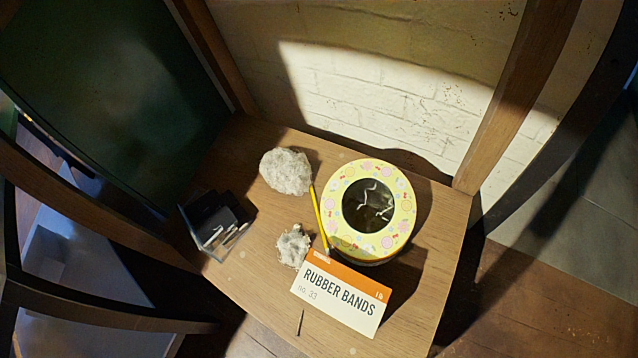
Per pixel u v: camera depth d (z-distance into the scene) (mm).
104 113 525
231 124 741
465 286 664
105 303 385
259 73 656
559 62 232
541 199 695
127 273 681
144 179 697
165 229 634
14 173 240
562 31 167
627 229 510
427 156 574
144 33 550
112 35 474
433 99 433
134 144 634
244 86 706
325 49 475
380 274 470
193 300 840
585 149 703
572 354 452
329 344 435
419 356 388
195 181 679
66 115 431
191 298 845
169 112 712
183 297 853
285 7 432
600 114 223
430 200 508
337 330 443
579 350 446
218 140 726
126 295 648
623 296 428
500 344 561
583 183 658
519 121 290
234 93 684
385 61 425
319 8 401
